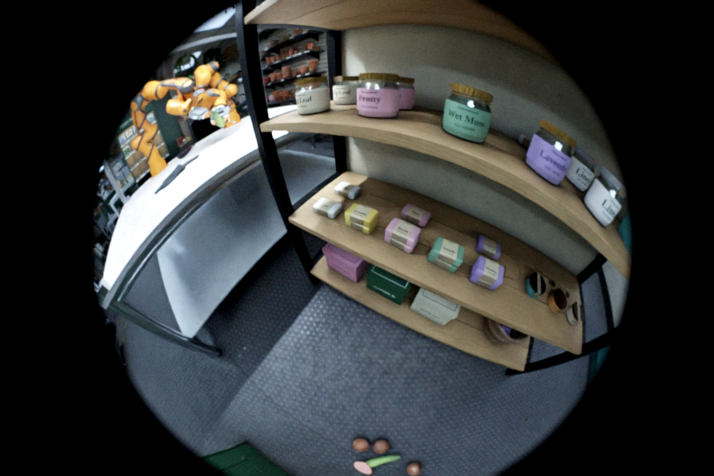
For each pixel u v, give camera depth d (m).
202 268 0.802
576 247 0.368
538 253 0.500
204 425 0.371
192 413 0.392
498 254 0.473
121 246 0.253
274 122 0.337
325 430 0.517
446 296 0.440
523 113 0.280
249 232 0.972
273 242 0.921
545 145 0.151
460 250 0.451
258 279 1.037
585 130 0.155
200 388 0.528
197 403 0.454
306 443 0.457
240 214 1.084
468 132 0.218
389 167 0.694
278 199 0.562
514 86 0.241
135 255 0.244
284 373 0.698
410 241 0.480
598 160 0.164
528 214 0.468
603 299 0.651
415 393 0.638
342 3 0.137
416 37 0.274
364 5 0.150
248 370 0.678
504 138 0.315
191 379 0.545
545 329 0.318
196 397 0.478
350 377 0.706
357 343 0.817
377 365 0.744
